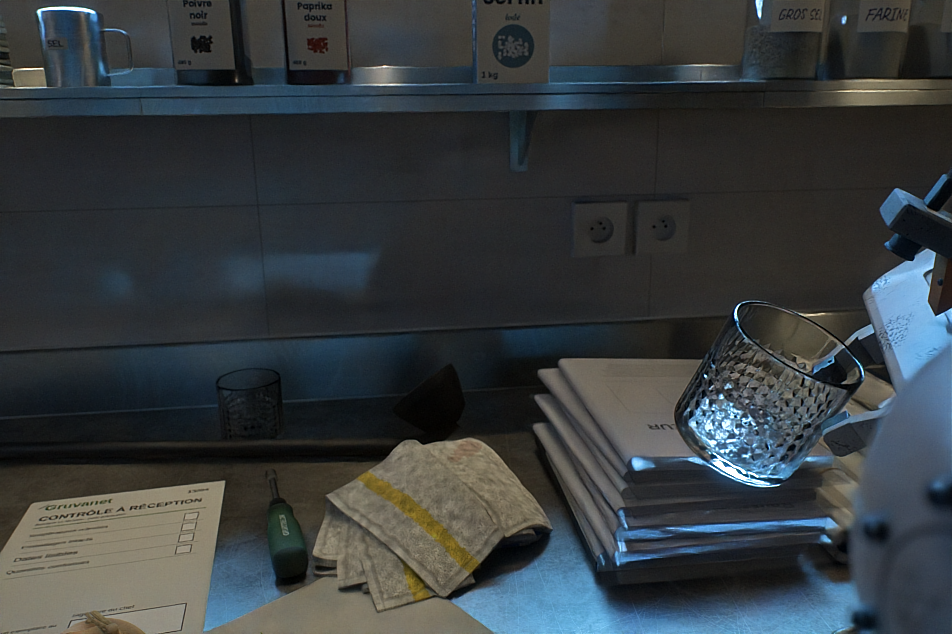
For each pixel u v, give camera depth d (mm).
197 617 664
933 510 110
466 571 701
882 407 408
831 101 959
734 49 1125
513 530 735
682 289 1215
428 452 791
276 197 1094
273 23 1033
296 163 1085
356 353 1151
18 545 778
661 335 1209
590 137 1131
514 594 692
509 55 967
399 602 675
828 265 1238
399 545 711
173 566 739
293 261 1121
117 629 550
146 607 678
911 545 113
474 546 717
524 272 1173
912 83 967
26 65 1007
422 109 896
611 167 1147
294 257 1120
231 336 1139
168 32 1019
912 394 128
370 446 952
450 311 1174
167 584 711
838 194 1207
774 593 688
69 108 845
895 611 117
